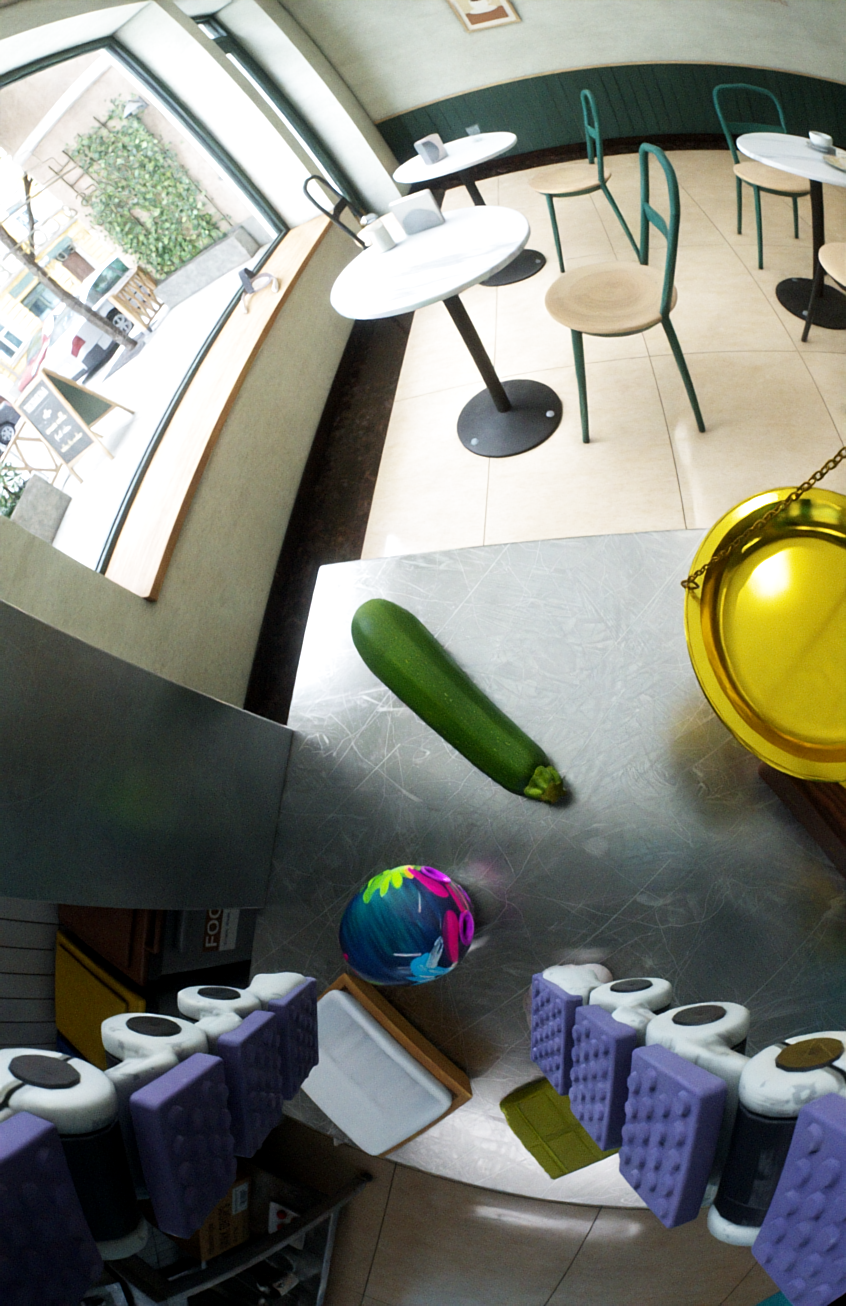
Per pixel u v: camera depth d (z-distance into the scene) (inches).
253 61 64.68
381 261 47.21
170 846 11.87
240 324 71.97
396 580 17.14
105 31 25.59
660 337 60.62
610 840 11.30
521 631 14.46
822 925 7.78
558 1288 18.40
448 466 68.79
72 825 9.38
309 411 79.29
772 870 9.05
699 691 11.54
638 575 13.39
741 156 69.57
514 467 63.67
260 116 59.61
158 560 52.85
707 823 10.31
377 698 15.81
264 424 69.61
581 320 44.10
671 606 12.64
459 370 75.84
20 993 30.95
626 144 90.95
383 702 15.67
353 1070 10.64
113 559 59.13
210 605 61.02
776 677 6.65
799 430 46.35
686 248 64.98
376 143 101.45
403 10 56.29
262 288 75.99
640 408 58.11
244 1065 1.97
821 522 6.75
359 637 14.47
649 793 11.28
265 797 15.37
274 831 15.60
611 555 13.97
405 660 13.51
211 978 39.90
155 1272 11.19
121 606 49.19
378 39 67.71
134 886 10.63
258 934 14.55
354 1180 34.45
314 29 62.87
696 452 52.42
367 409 82.12
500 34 62.02
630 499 54.57
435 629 15.77
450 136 102.47
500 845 12.51
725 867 9.68
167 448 63.85
